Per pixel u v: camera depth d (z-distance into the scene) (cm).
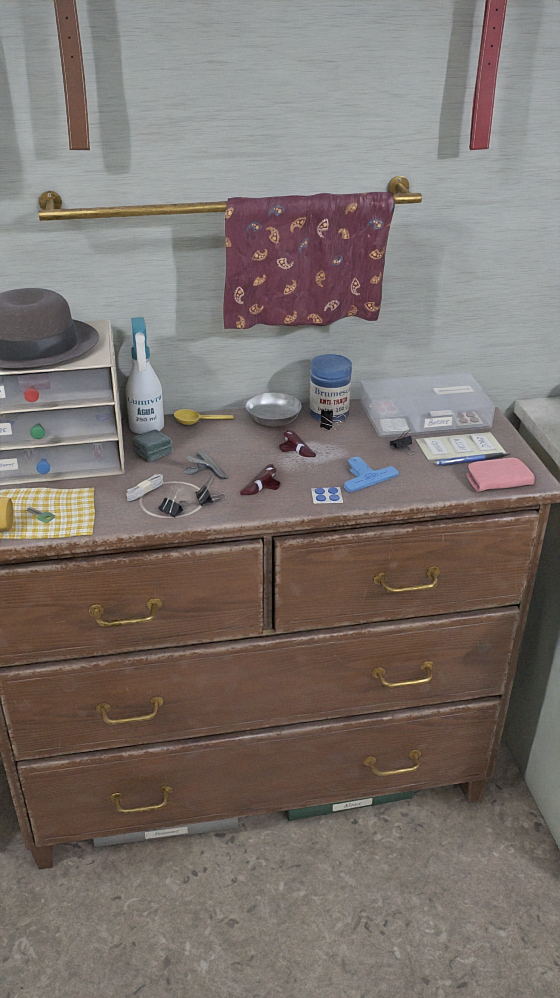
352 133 144.6
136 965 159.8
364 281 149.5
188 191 144.9
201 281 153.6
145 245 148.4
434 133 147.0
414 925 166.6
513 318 168.7
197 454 152.0
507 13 138.7
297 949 162.6
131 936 164.3
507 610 157.7
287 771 169.8
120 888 172.4
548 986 157.0
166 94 136.3
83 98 129.2
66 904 169.4
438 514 141.5
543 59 143.6
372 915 168.2
